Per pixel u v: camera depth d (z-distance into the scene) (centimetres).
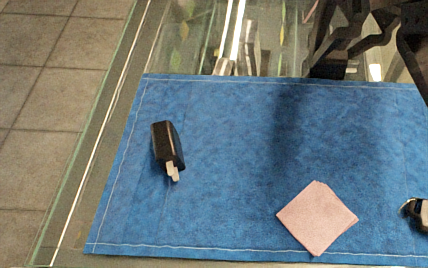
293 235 26.5
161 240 26.4
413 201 27.2
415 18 16.8
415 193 28.9
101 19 177.4
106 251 25.8
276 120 32.1
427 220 26.1
